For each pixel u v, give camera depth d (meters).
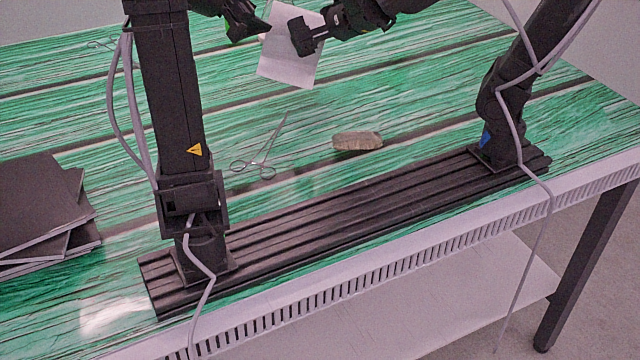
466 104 1.066
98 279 0.751
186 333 0.696
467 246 0.859
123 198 0.865
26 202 0.778
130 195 0.870
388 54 1.200
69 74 1.123
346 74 1.139
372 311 1.303
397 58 1.188
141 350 0.678
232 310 0.721
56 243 0.736
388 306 1.313
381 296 1.334
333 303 0.780
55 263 0.769
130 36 0.583
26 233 0.736
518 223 0.891
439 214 0.849
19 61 1.156
